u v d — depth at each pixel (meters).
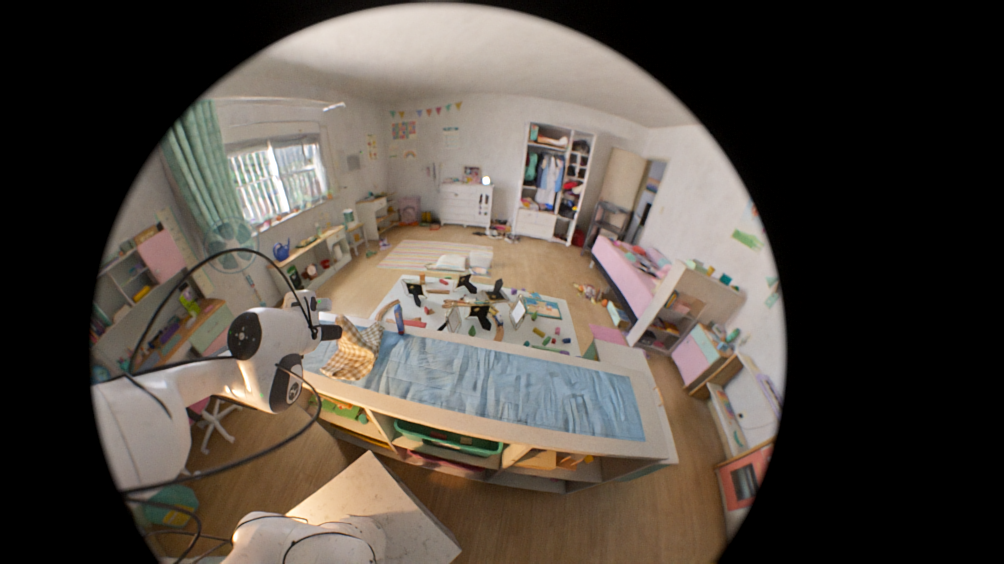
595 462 0.765
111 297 0.543
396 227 4.183
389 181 3.944
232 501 0.914
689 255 1.585
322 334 0.437
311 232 2.529
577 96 1.640
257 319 0.237
